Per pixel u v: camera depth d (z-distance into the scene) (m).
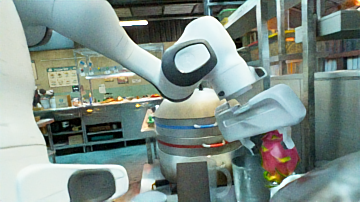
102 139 3.903
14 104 0.111
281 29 0.985
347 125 0.614
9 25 0.119
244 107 0.409
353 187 0.161
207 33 0.408
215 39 0.406
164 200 0.547
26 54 0.130
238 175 0.595
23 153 0.104
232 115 0.454
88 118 3.745
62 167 0.116
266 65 0.647
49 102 4.026
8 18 0.120
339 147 0.650
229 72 0.400
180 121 0.865
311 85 0.674
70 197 0.115
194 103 0.883
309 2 0.642
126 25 6.867
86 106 3.671
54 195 0.108
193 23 0.418
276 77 0.940
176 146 0.893
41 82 6.665
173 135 0.894
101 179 0.132
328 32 0.752
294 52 1.079
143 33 6.964
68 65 6.713
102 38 0.407
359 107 0.571
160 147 0.991
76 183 0.119
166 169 0.967
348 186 0.164
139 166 2.963
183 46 0.377
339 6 3.367
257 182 0.568
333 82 0.646
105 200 0.132
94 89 6.899
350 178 0.172
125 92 7.039
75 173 0.120
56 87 6.740
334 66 3.989
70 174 0.119
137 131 3.911
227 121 0.477
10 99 0.110
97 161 3.334
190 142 0.863
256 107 0.400
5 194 0.091
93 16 0.375
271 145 0.419
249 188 0.577
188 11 6.902
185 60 0.376
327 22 0.752
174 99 0.493
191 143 0.863
